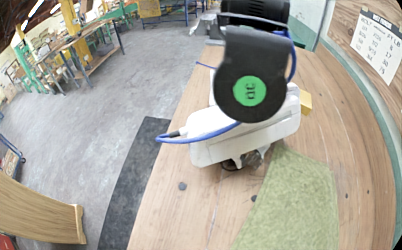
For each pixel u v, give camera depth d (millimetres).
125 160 1236
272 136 214
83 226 803
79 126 1512
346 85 383
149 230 205
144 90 1823
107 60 2583
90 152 1286
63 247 586
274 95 95
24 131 1514
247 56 86
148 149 1303
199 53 2370
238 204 232
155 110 1597
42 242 498
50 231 417
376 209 111
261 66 87
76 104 1789
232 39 82
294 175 247
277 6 92
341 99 390
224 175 269
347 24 291
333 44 467
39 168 1096
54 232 449
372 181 176
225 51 88
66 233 563
